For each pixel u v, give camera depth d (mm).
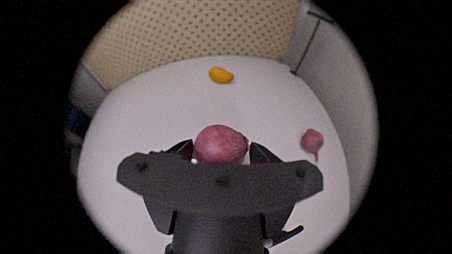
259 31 335
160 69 464
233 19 277
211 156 83
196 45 421
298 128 245
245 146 101
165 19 210
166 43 355
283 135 234
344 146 245
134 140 228
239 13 238
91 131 248
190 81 354
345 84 182
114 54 227
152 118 267
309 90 363
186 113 271
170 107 286
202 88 326
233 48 464
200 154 88
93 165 153
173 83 356
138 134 238
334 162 174
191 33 339
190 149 98
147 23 184
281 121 256
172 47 394
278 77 388
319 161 187
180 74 393
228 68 405
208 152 84
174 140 230
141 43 282
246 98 299
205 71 392
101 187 122
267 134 236
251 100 295
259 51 473
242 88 325
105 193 118
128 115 282
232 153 86
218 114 267
